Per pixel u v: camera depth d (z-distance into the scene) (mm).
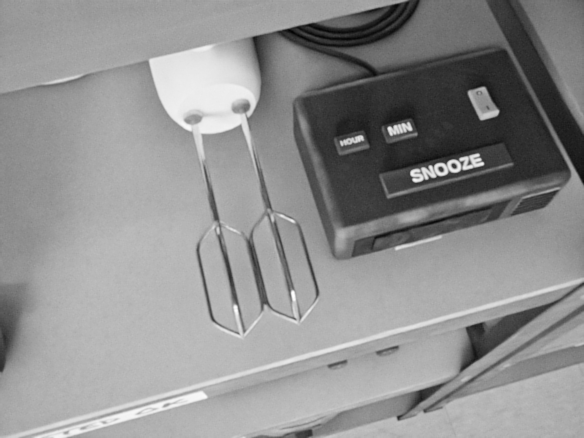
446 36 538
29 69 115
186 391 433
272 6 117
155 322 440
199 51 434
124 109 515
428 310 439
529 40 552
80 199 481
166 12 111
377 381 800
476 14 548
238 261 457
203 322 439
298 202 476
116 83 526
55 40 110
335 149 429
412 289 445
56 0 102
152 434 779
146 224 471
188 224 470
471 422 1269
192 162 493
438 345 817
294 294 383
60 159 496
